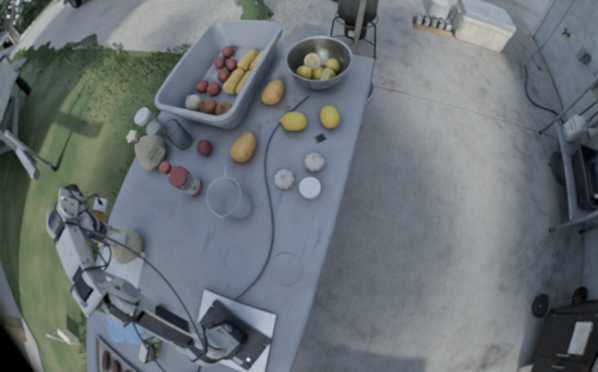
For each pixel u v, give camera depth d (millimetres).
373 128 1586
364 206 1323
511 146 1506
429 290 1058
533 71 1964
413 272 1119
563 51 1687
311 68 783
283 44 931
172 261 507
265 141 704
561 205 1228
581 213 958
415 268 1130
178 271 495
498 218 1241
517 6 2794
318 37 795
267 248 548
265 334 421
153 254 509
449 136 1554
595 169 1051
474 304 979
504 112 1668
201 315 430
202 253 529
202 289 477
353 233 1244
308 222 585
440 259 1146
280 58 887
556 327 589
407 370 804
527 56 2092
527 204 1268
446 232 1225
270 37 854
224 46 912
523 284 987
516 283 1001
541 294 861
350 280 1110
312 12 2303
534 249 1098
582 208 974
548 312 723
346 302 1047
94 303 160
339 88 808
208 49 837
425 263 1141
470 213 1274
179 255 519
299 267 526
